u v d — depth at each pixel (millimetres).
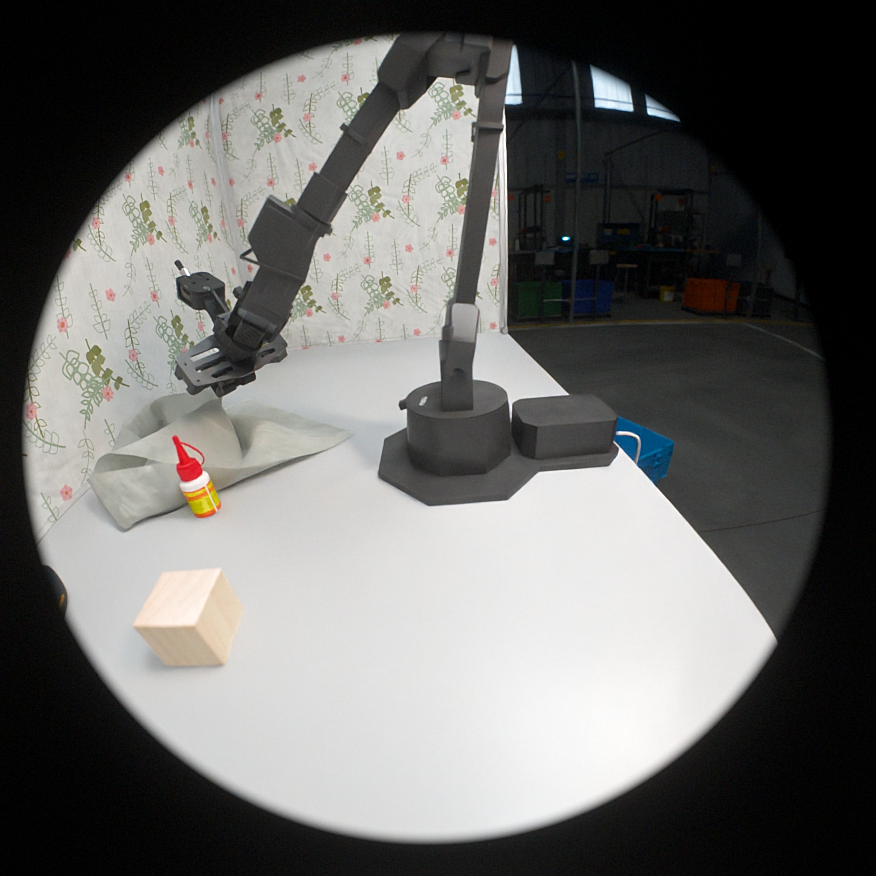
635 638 227
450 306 350
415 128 803
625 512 339
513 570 292
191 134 677
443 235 930
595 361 3175
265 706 206
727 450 1750
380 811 153
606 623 240
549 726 186
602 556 295
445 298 1010
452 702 205
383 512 371
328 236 923
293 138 802
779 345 3393
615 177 8148
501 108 269
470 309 348
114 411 514
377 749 183
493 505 367
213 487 386
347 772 172
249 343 408
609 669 211
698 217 8444
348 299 1006
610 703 192
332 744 186
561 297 5106
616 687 200
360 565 310
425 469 419
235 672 227
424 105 776
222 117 758
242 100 741
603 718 185
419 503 379
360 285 988
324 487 420
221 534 357
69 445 424
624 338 3820
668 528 313
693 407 2222
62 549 339
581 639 232
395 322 1040
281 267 335
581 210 8589
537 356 3430
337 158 290
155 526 374
